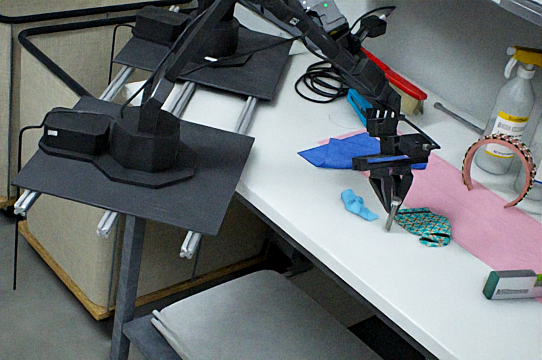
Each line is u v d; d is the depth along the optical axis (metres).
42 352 2.527
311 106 2.109
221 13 1.546
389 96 1.640
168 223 1.556
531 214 1.868
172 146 1.667
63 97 2.344
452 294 1.576
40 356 2.512
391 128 1.644
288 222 1.684
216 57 2.158
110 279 2.461
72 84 2.270
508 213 1.852
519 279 1.571
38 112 2.485
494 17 2.143
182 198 1.628
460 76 2.260
